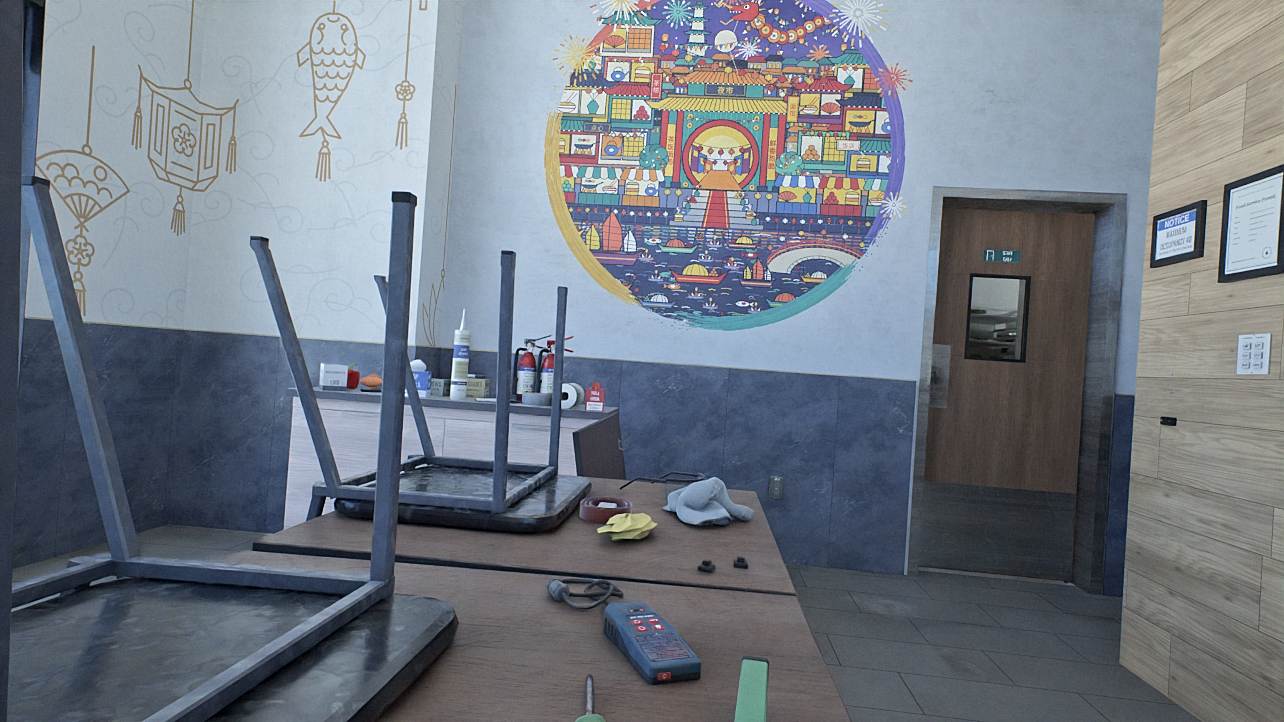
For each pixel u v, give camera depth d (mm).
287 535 1014
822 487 3809
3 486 320
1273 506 2075
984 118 3770
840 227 3831
